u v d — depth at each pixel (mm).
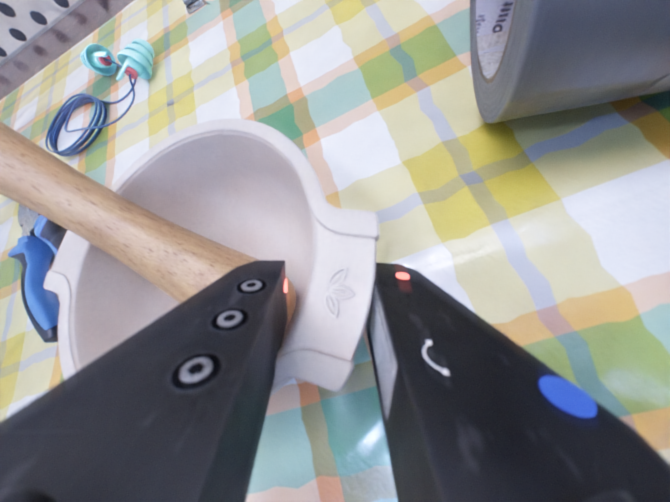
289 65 227
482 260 134
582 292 119
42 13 437
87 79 347
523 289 126
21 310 251
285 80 222
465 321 66
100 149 287
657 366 105
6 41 455
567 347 115
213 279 114
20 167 106
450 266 138
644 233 117
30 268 235
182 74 277
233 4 283
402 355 55
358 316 77
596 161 131
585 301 118
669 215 116
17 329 244
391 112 179
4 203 323
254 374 57
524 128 148
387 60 191
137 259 113
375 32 204
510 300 127
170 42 303
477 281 133
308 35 230
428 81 177
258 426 61
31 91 398
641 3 74
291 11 247
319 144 192
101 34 374
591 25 79
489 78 129
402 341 59
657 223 117
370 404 134
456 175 153
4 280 274
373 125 181
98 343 120
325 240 88
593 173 130
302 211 142
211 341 57
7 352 240
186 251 116
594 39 82
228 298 72
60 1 431
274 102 217
